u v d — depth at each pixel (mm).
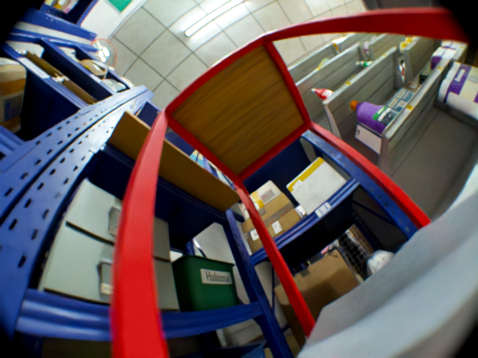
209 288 427
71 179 220
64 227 171
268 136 662
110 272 211
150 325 70
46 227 127
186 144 1383
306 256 1246
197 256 470
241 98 516
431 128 438
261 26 1647
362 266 693
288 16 1546
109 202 316
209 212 707
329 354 62
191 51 1714
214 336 559
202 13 1307
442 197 332
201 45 1690
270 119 609
